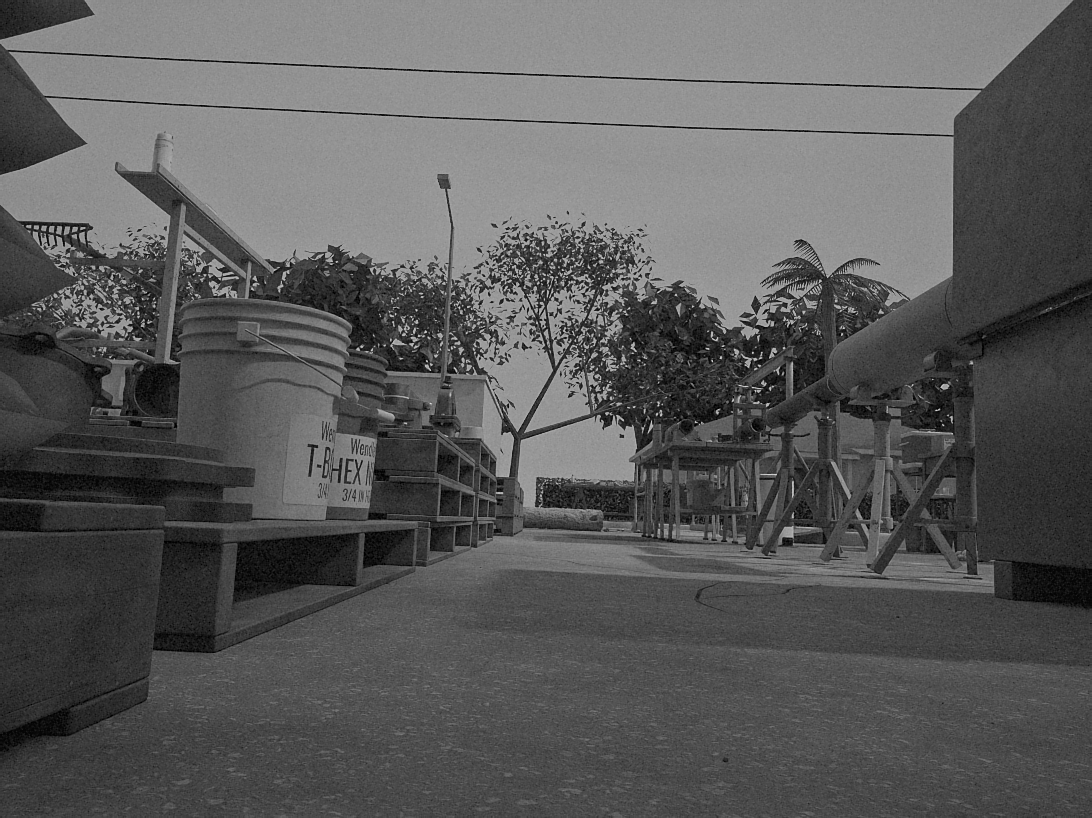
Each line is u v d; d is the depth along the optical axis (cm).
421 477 225.4
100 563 51.3
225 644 80.7
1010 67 197.8
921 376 274.5
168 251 311.3
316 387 142.0
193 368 138.1
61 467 88.4
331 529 119.1
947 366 265.7
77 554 48.7
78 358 159.5
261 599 111.5
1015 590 192.0
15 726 43.5
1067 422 174.0
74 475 89.9
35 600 44.8
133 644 55.9
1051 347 180.8
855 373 334.9
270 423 136.2
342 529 125.5
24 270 53.7
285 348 138.1
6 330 150.3
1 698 42.2
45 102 55.9
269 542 137.8
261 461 135.2
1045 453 181.3
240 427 134.7
